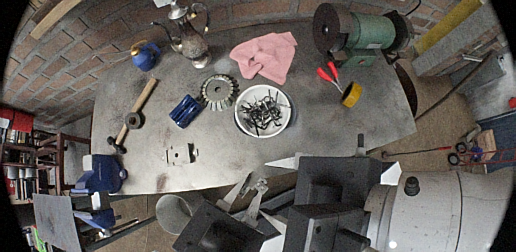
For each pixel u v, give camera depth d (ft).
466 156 4.208
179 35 1.924
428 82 5.262
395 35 1.417
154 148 1.613
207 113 1.716
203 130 1.671
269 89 1.567
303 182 0.552
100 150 1.580
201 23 1.827
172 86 1.794
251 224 0.726
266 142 1.649
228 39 1.963
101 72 1.877
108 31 1.343
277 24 2.041
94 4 0.930
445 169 4.259
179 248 0.510
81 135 2.748
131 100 1.752
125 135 1.640
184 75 1.830
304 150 1.633
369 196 0.345
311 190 0.457
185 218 3.740
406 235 0.196
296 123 1.700
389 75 1.893
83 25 1.054
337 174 0.447
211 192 4.184
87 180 1.051
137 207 3.961
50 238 1.150
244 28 2.014
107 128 1.656
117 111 1.712
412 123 1.722
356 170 0.398
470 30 2.142
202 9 1.624
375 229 0.281
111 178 1.410
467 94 5.173
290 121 1.623
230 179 1.556
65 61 1.309
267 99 1.660
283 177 4.313
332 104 1.759
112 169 1.457
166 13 1.495
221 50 1.917
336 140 1.660
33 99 1.411
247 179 0.958
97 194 1.165
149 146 1.617
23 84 0.996
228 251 0.541
